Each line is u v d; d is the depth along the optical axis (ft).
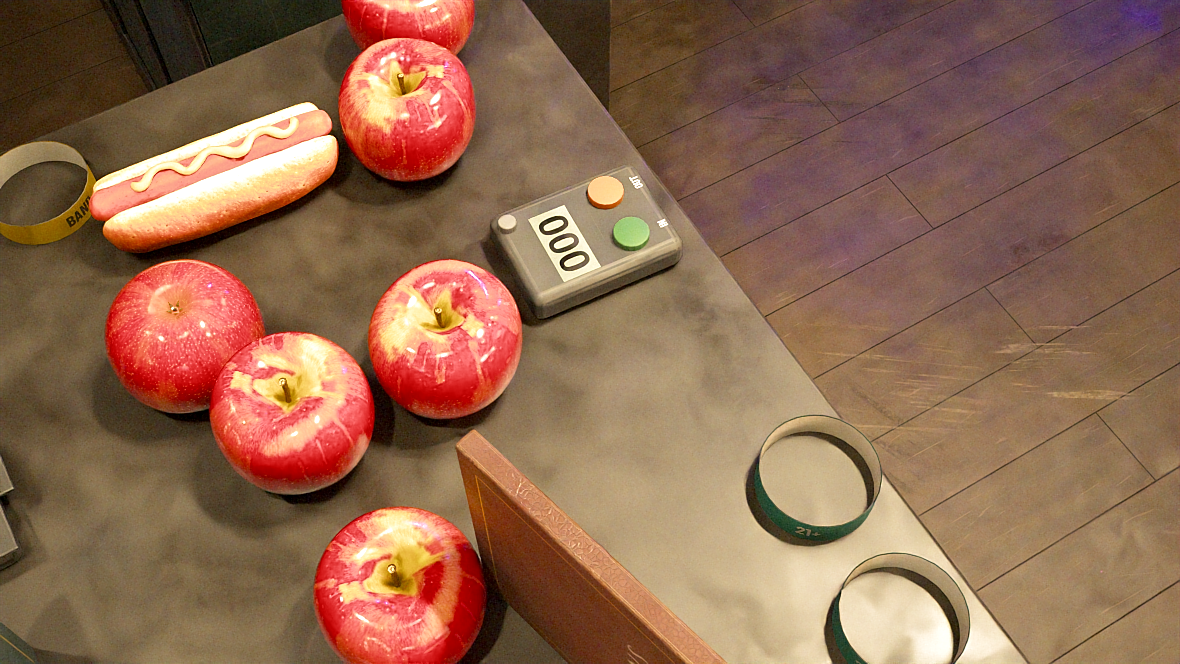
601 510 2.315
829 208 6.377
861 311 6.069
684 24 7.018
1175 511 5.540
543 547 1.792
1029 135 6.605
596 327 2.511
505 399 2.432
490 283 2.306
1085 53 6.889
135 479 2.352
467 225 2.639
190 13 3.069
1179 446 5.697
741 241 6.279
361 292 2.557
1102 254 6.225
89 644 2.195
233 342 2.286
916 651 2.179
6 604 2.233
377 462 2.366
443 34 2.708
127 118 2.791
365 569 2.026
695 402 2.425
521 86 2.830
